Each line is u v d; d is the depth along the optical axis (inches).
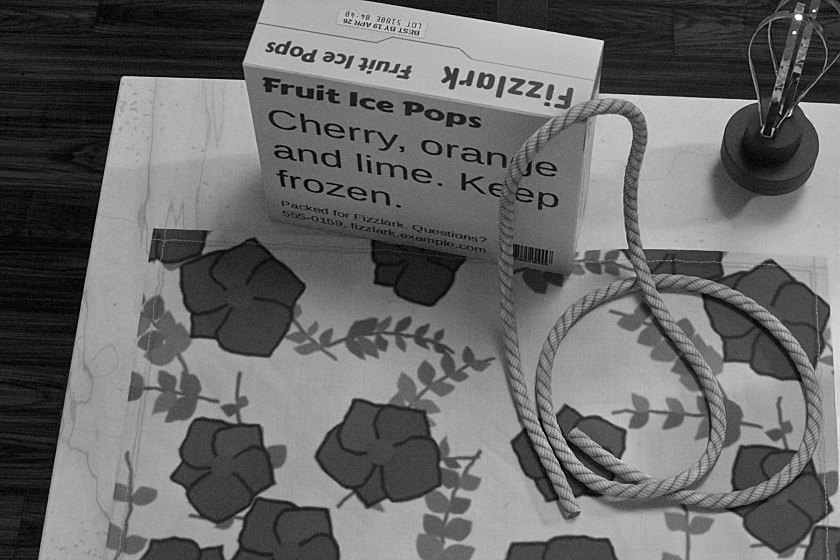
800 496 41.34
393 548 41.04
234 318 44.08
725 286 43.73
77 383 43.38
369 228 44.58
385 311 44.05
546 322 43.76
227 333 43.89
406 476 41.90
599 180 45.74
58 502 41.87
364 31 39.94
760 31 92.18
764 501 41.31
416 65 39.42
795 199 45.29
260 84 40.13
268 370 43.36
